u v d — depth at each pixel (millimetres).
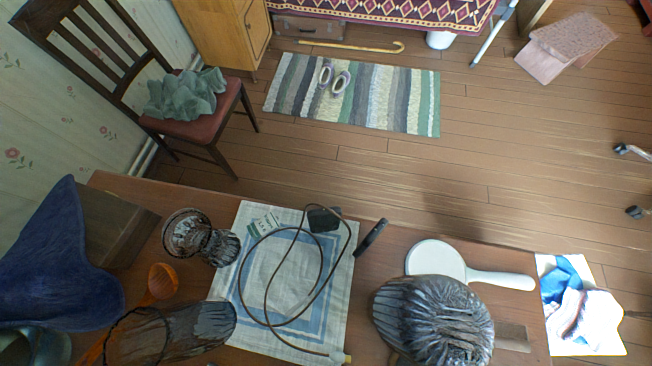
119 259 453
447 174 1520
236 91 1247
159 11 1400
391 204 1444
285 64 1921
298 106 1746
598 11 2152
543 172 1518
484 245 494
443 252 479
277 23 1979
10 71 855
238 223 517
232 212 528
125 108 1113
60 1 879
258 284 467
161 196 546
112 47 1178
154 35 1395
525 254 486
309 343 427
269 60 1952
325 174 1530
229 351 425
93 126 1155
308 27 1972
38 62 923
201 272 479
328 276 468
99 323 427
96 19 983
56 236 434
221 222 520
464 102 1753
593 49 1631
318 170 1542
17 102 886
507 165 1541
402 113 1710
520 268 475
